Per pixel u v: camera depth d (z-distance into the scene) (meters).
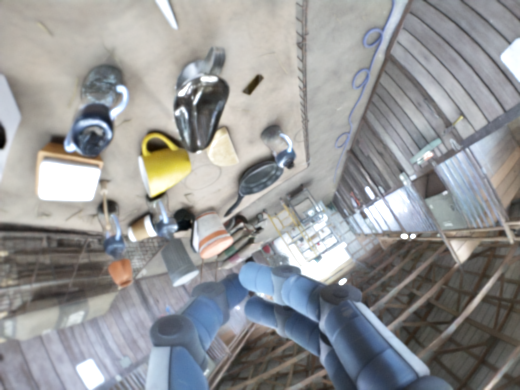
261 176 0.698
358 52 1.275
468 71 0.929
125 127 0.140
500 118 0.942
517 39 0.492
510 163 3.135
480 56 0.778
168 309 1.979
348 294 0.070
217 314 0.063
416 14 0.878
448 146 1.602
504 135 3.236
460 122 1.268
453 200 1.974
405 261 6.202
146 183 0.241
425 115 1.612
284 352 6.480
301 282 0.077
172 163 0.252
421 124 1.733
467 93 1.057
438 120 1.516
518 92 0.729
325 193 6.566
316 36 0.917
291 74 0.344
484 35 0.648
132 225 0.294
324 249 9.424
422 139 1.859
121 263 0.344
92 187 0.105
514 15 0.394
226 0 0.111
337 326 0.054
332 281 9.370
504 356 2.124
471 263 4.796
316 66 1.201
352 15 0.860
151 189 0.219
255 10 0.157
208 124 0.247
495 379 1.143
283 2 0.169
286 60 0.298
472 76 0.930
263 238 6.594
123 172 0.190
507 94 0.797
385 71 1.655
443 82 1.161
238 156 0.489
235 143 0.430
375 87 1.934
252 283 0.082
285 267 0.090
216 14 0.123
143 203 0.302
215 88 0.214
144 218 0.325
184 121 0.206
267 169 0.681
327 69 1.300
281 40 0.245
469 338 3.160
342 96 1.818
